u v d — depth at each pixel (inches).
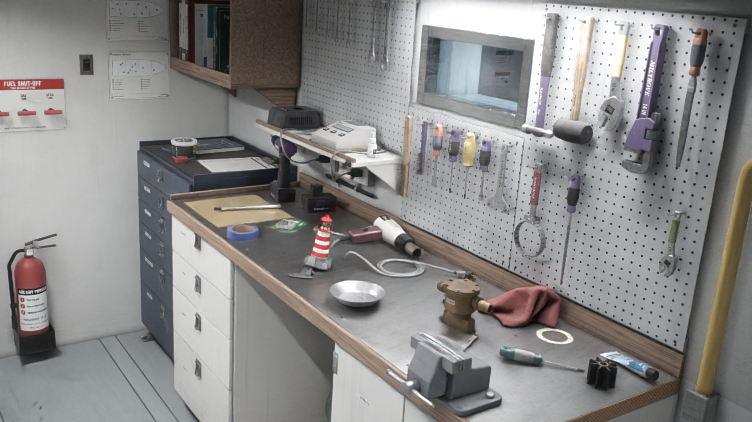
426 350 62.63
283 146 114.53
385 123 104.99
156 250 136.23
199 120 147.20
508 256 87.65
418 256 97.24
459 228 94.35
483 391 65.19
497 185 86.19
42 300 134.40
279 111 115.75
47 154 133.27
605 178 75.05
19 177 131.71
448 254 96.82
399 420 70.28
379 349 72.70
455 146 91.17
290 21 120.80
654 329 72.23
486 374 65.03
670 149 68.72
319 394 113.25
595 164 75.88
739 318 65.75
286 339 107.17
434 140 93.97
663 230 70.24
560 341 76.82
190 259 111.45
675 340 70.45
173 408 125.49
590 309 79.09
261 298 103.02
